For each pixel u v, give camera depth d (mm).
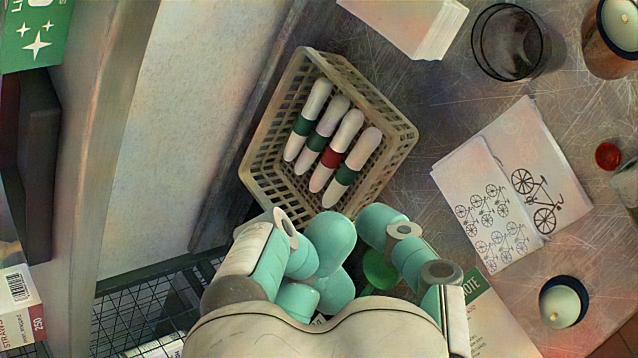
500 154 654
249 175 943
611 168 518
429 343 137
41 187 431
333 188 851
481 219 686
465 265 735
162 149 842
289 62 789
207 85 795
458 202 706
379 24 666
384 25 661
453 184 708
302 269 231
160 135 812
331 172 869
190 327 1115
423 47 637
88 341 606
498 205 665
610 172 548
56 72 391
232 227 1141
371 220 278
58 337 632
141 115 746
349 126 800
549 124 601
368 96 749
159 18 626
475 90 670
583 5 523
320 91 829
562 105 582
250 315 140
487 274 710
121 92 346
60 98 389
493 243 680
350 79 767
